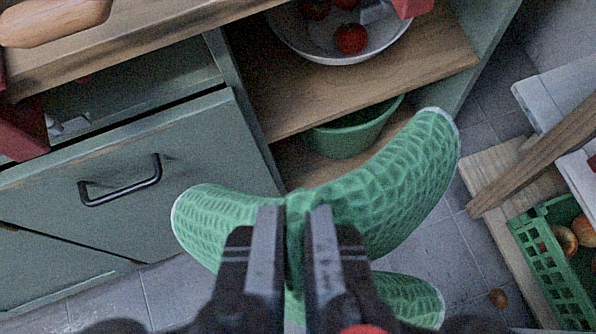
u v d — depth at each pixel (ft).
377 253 0.562
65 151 1.724
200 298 3.712
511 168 2.755
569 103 2.328
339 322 0.239
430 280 3.613
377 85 2.418
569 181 2.233
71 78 1.166
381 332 0.231
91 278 3.353
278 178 2.984
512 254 3.310
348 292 0.262
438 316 0.573
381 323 0.238
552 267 2.959
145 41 1.142
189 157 2.065
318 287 0.271
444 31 2.490
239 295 0.259
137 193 2.221
